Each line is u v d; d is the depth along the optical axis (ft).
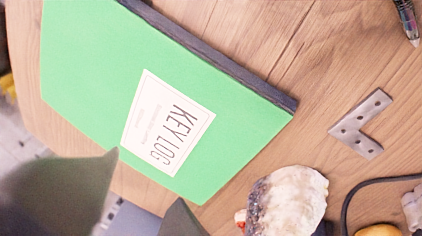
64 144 0.971
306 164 0.766
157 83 0.612
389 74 0.589
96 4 0.531
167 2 0.574
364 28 0.546
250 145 0.669
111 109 0.690
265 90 0.607
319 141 0.714
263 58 0.612
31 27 0.670
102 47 0.587
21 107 0.922
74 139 0.925
